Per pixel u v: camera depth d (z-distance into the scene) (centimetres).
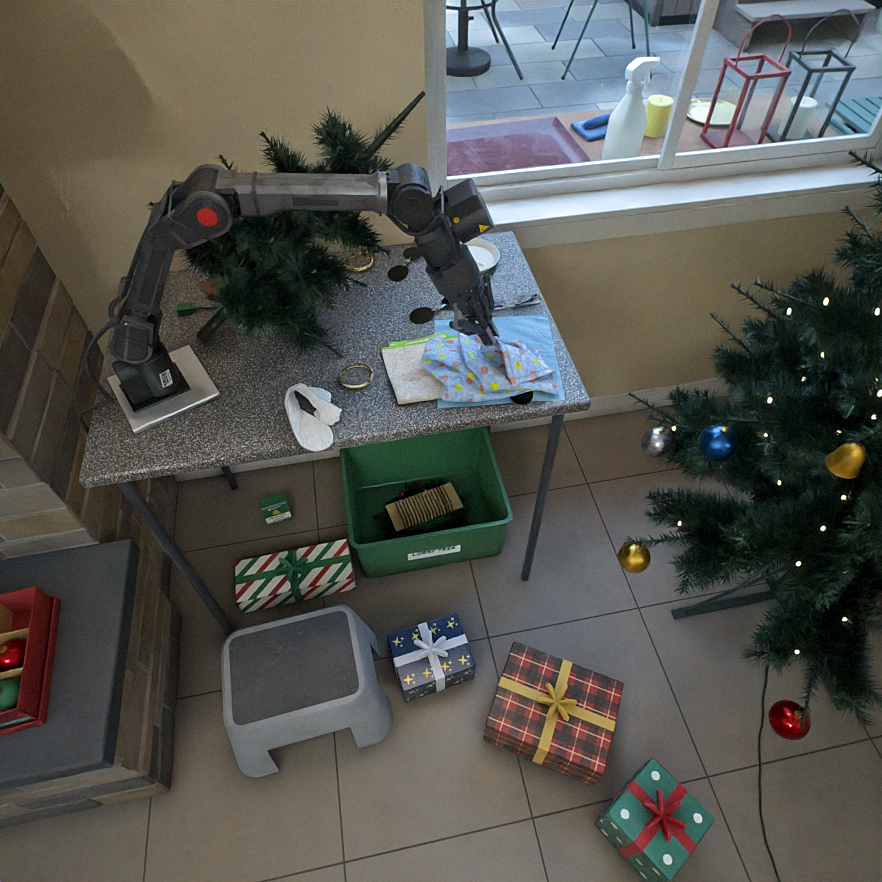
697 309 177.0
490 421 107.9
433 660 144.0
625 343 182.0
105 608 121.9
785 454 103.3
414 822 133.9
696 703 149.0
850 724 146.1
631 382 196.6
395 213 86.6
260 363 115.3
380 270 132.8
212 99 111.2
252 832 132.7
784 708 108.3
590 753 130.4
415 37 110.0
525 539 176.9
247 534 178.0
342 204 85.7
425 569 171.1
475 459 187.9
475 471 191.2
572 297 164.2
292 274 103.9
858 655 111.2
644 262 159.9
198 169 84.9
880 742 143.6
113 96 107.8
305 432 104.6
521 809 135.3
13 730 107.1
